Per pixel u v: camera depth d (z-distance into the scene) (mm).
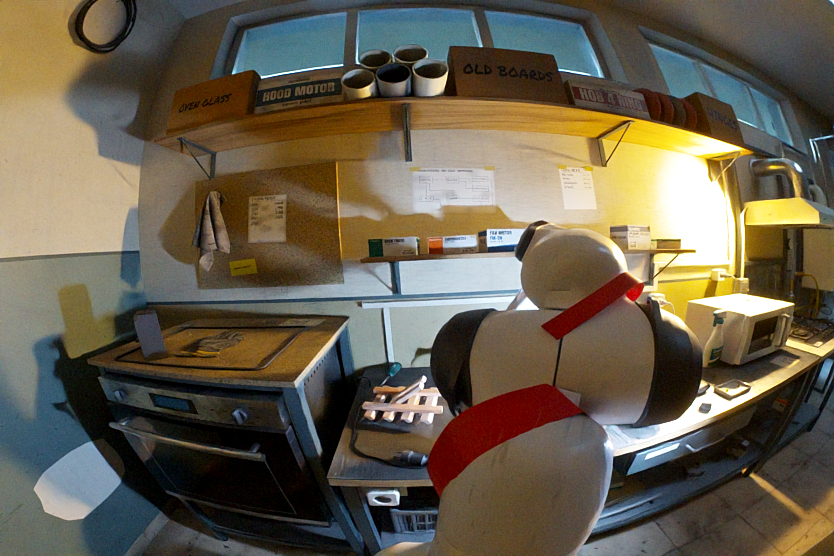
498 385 189
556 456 115
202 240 945
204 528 728
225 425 539
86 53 425
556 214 1094
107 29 436
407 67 682
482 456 131
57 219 604
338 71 797
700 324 939
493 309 260
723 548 325
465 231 1096
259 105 805
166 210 1047
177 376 530
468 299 1114
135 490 648
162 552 477
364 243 1093
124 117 812
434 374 228
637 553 524
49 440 397
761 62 834
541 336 195
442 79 686
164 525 656
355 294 1119
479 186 1071
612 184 1080
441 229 1093
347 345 1090
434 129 1037
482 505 115
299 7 951
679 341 152
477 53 760
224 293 1106
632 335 170
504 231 931
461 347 217
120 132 822
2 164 310
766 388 535
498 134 1045
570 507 100
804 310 1231
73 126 561
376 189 1066
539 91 785
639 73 994
